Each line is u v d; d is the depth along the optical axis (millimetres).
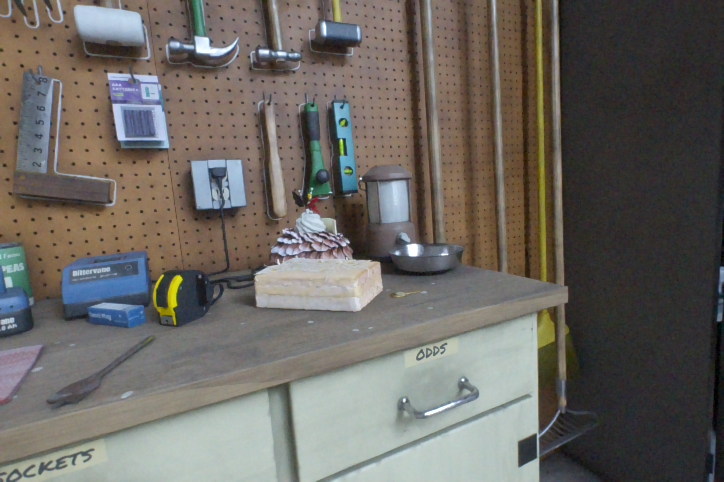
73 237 729
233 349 404
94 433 306
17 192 658
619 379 1209
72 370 380
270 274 546
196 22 752
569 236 1309
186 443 363
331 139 942
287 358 373
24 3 669
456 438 516
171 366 372
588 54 1175
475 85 1126
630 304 1150
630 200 1114
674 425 1080
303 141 911
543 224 1201
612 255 1182
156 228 789
